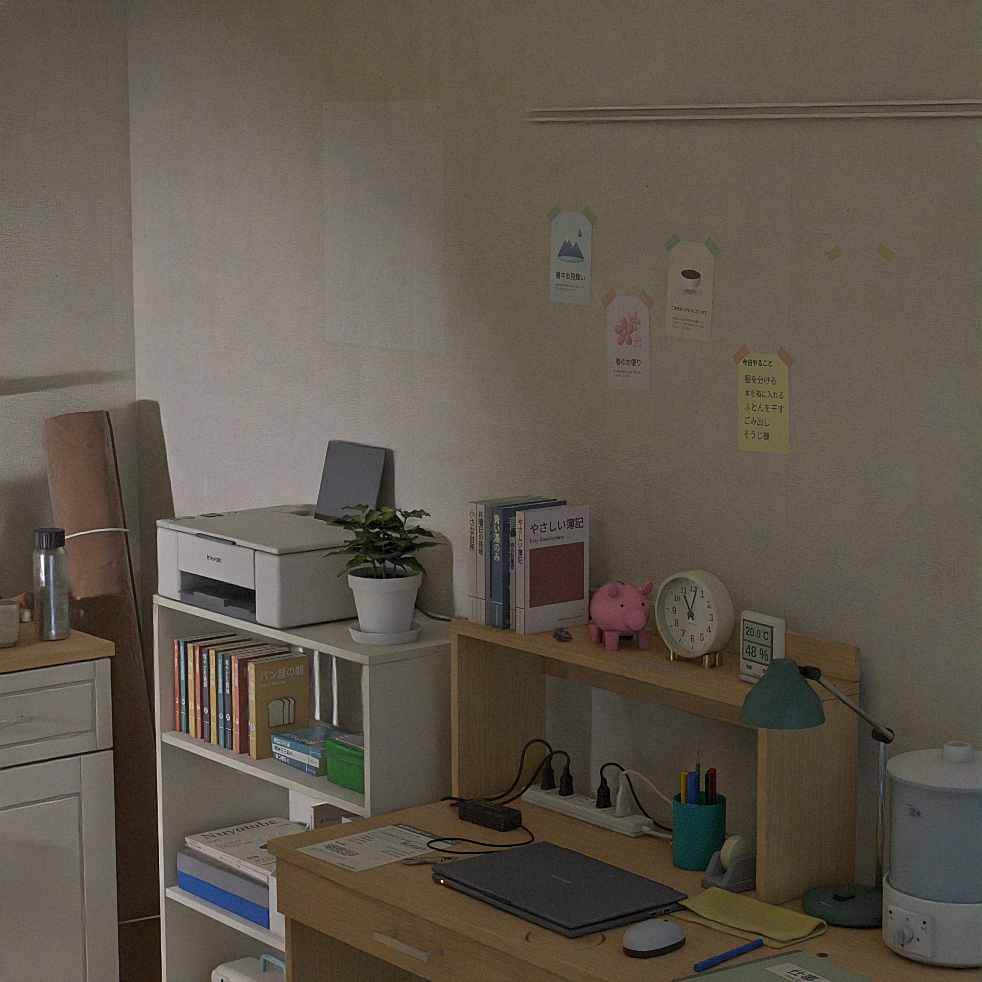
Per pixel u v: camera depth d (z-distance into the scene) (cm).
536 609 367.9
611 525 378.6
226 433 466.6
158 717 434.6
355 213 425.4
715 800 350.1
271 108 443.3
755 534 353.2
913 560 329.2
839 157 332.8
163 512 488.7
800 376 342.8
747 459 353.0
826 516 341.4
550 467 389.2
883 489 332.3
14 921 435.2
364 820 371.4
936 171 319.3
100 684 441.0
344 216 428.1
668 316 363.3
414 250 412.6
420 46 405.8
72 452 469.8
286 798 454.6
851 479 336.9
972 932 301.6
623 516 376.1
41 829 436.5
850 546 338.3
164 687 434.1
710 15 350.1
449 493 411.4
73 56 474.6
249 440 460.2
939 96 317.6
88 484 469.5
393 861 350.0
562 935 317.3
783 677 311.4
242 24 448.3
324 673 441.4
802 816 330.8
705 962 303.9
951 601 324.5
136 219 485.9
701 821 343.8
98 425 471.9
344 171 426.8
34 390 477.7
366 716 381.8
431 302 410.2
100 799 443.8
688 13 353.7
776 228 343.7
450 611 414.5
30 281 474.3
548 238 384.0
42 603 443.1
